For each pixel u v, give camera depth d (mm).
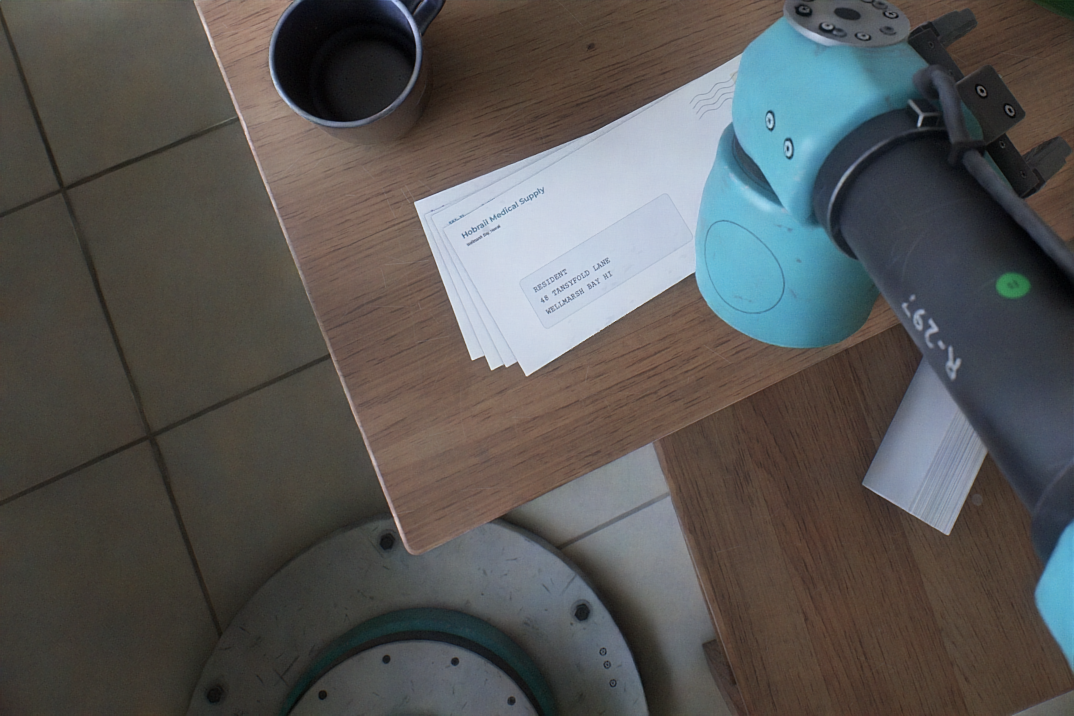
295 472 1361
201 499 1347
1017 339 314
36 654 1298
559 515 1374
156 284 1395
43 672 1295
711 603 944
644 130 720
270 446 1365
